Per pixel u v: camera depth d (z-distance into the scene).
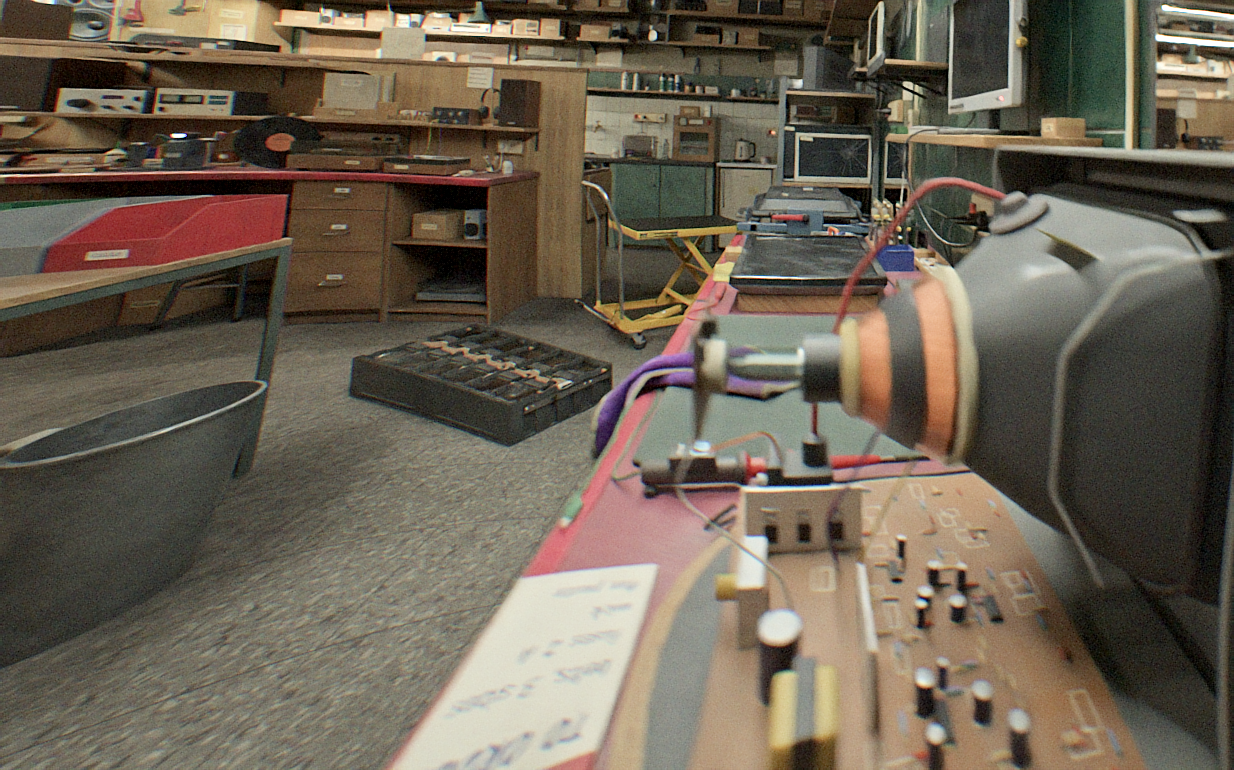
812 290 1.252
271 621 1.216
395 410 1.996
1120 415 0.287
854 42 5.846
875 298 1.296
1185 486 0.271
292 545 1.399
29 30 3.313
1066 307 0.312
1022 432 0.311
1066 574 0.400
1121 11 0.908
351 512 1.492
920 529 0.442
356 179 2.811
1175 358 0.279
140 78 3.193
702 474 0.558
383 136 3.414
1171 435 0.275
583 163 3.769
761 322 1.132
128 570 1.279
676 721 0.292
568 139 3.737
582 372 2.215
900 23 3.068
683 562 0.450
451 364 2.139
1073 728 0.273
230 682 1.115
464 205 3.526
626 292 3.948
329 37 5.315
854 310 1.284
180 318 2.874
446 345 2.319
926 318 0.354
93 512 1.239
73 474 1.223
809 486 0.438
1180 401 0.276
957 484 0.515
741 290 1.223
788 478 0.435
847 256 1.518
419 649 1.127
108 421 1.360
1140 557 0.278
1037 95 1.232
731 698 0.282
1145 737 0.280
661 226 3.164
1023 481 0.308
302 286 2.750
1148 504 0.276
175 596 1.304
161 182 2.914
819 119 6.468
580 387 2.146
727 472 0.566
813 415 0.462
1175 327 0.282
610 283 4.132
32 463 1.208
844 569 0.388
